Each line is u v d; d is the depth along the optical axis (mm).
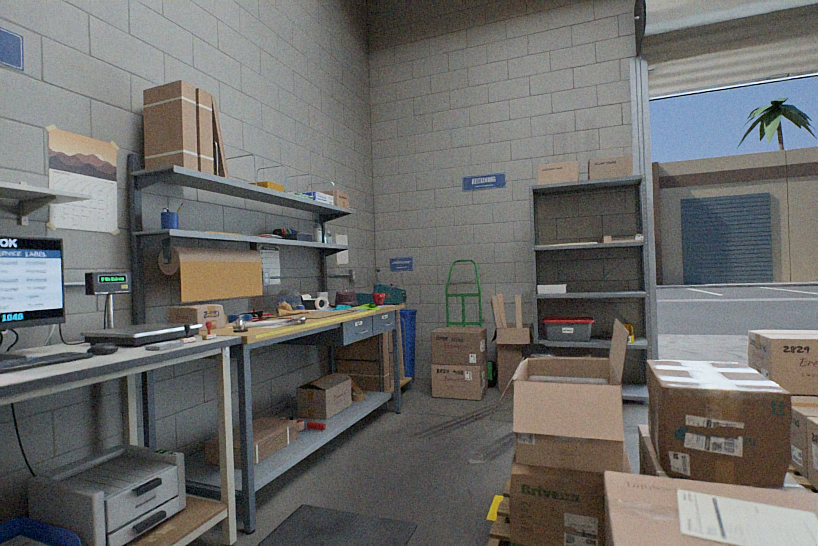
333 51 4179
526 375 1926
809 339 2274
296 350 3486
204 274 2322
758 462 1288
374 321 3152
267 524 2019
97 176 2067
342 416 3018
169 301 2417
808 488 1943
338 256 4135
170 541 1574
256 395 3040
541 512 1442
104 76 2115
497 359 4065
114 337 1690
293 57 3573
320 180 3893
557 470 1482
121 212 2177
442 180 4605
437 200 4627
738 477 1309
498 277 4404
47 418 1841
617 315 4012
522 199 4309
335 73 4201
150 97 2211
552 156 4203
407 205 4752
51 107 1894
